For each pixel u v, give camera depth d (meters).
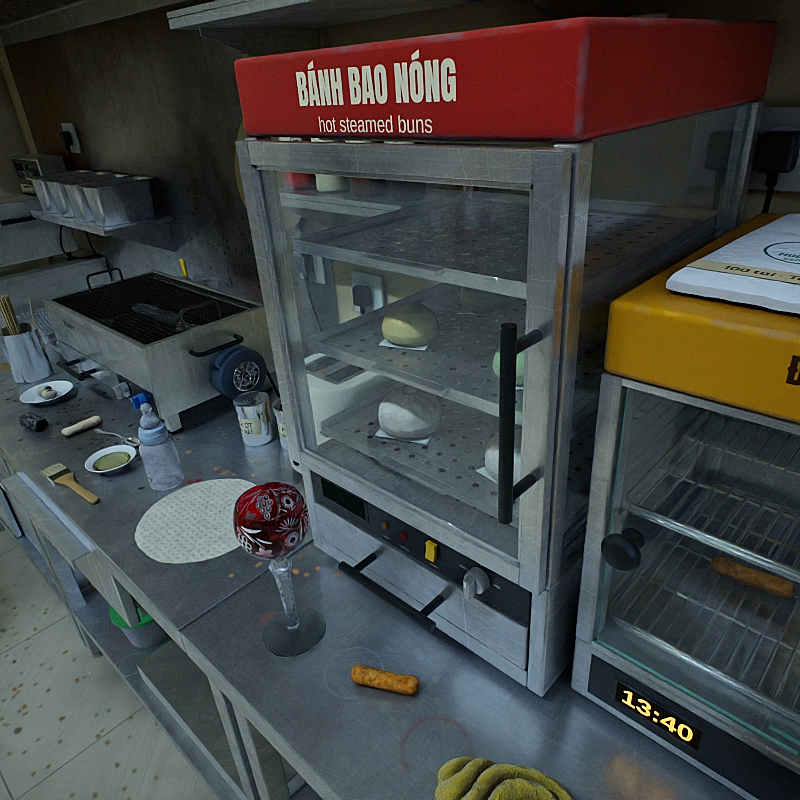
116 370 1.252
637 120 0.439
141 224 1.591
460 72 0.430
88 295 1.479
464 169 0.442
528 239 0.433
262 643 0.754
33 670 1.778
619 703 0.609
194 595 0.833
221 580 0.855
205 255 1.602
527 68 0.396
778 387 0.394
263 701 0.683
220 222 1.488
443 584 0.689
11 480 1.207
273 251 0.659
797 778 0.498
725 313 0.414
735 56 0.538
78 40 1.626
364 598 0.808
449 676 0.696
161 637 1.600
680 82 0.472
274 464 1.107
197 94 1.350
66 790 1.463
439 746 0.624
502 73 0.409
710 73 0.509
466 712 0.656
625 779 0.584
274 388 1.298
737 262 0.464
